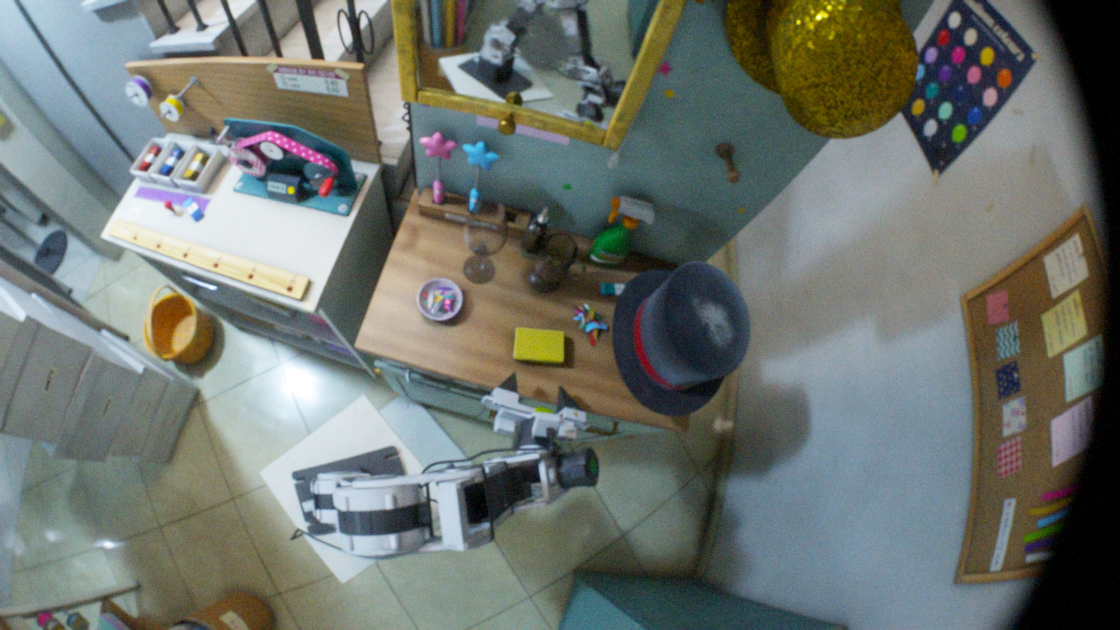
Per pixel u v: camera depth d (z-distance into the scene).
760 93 0.425
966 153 0.363
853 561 0.511
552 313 0.840
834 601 0.493
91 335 1.198
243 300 1.311
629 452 1.471
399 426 1.528
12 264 1.082
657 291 0.629
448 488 0.325
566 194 0.802
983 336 0.306
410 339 0.820
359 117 0.793
